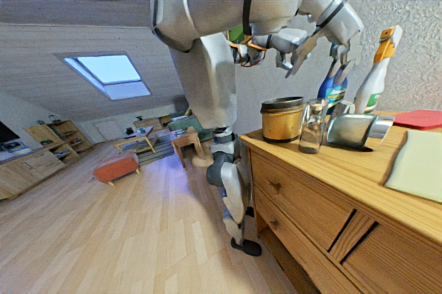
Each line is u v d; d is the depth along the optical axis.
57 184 1.873
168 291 0.608
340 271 0.234
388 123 0.177
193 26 0.178
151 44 2.497
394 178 0.149
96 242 0.907
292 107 0.245
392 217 0.118
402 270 0.143
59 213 1.266
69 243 0.937
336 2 0.202
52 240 0.986
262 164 0.358
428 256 0.120
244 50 0.458
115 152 2.882
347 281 0.225
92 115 3.620
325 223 0.223
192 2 0.154
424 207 0.119
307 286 0.497
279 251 0.616
